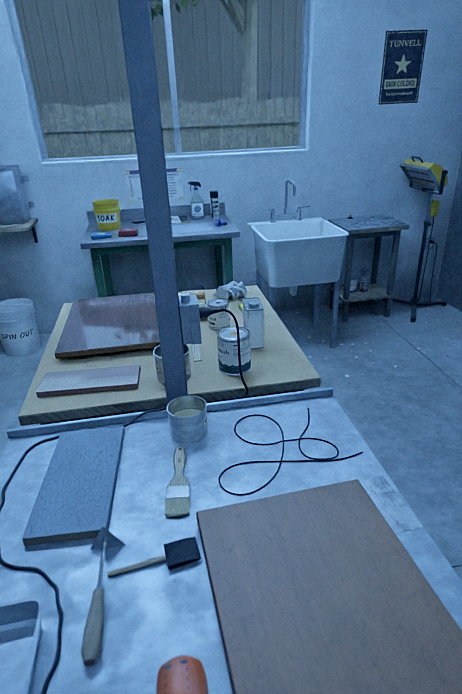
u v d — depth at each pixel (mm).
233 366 1462
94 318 1830
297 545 866
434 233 4135
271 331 1761
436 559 859
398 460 2360
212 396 1405
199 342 1227
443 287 4204
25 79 3190
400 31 3383
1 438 2644
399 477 2253
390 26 3359
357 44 3371
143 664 715
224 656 721
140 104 966
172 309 1178
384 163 3781
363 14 3297
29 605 770
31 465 1130
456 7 3384
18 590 834
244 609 760
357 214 3930
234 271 3960
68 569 868
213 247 3836
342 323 3875
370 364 3243
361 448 1140
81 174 3423
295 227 3477
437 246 4197
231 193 3670
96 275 3179
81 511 963
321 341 3590
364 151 3711
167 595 813
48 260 3651
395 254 3706
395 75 3504
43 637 758
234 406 1311
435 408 2750
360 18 3304
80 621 779
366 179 3812
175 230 3250
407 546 885
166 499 996
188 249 3806
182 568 859
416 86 3565
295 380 1437
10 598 822
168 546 886
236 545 870
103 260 3651
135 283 3854
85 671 710
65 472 1070
